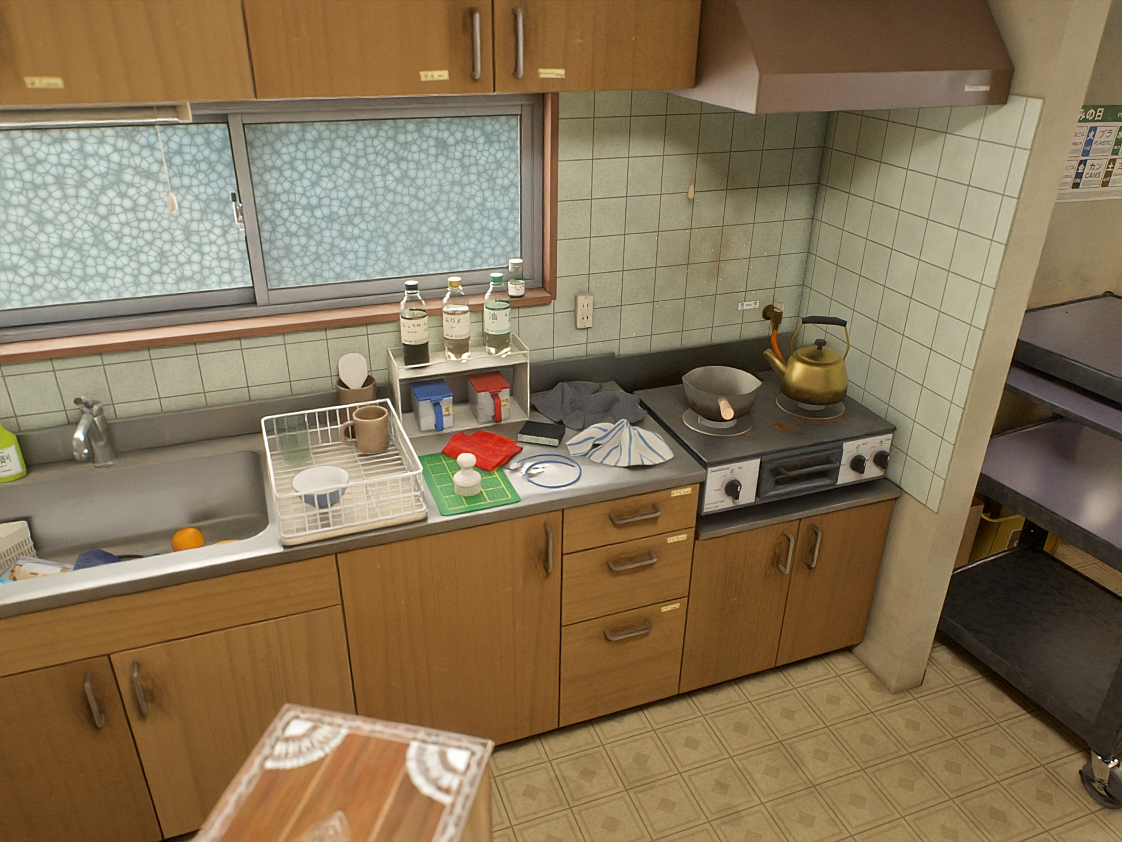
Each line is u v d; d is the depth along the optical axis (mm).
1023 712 2394
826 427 2197
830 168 2354
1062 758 2252
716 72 1691
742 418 2233
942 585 2303
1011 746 2286
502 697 2089
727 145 2259
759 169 2325
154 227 1952
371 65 1532
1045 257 2867
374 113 1971
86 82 1392
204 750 1839
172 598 1654
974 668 2548
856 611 2443
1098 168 2773
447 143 2071
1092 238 2907
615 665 2183
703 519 2129
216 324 2014
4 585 1576
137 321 1973
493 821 2057
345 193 2037
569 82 1672
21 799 1729
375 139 2008
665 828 2047
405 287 2001
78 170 1850
